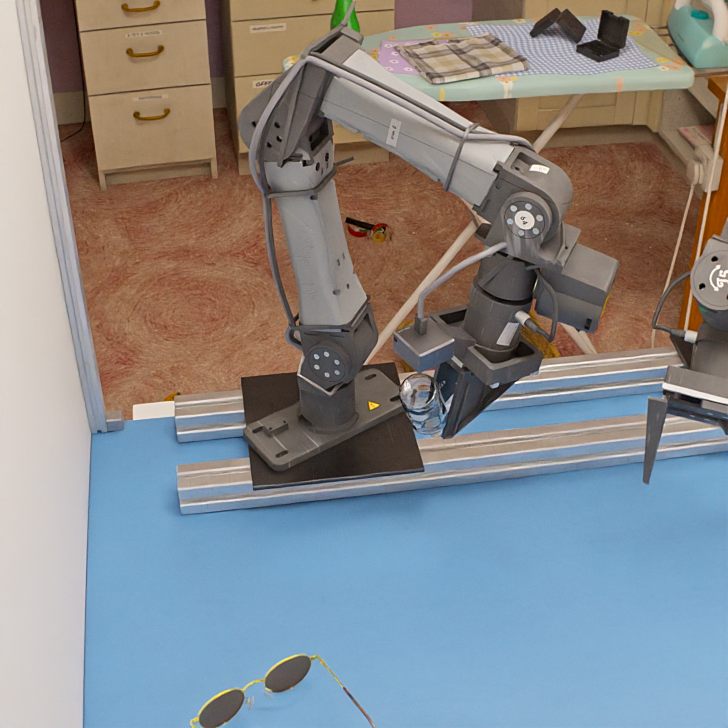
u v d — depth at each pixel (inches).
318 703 41.11
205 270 127.89
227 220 136.35
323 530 48.01
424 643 43.30
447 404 53.44
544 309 41.19
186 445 52.16
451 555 46.88
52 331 43.57
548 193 38.53
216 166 143.39
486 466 50.06
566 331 109.00
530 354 43.19
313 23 131.79
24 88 40.96
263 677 42.02
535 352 43.38
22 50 40.96
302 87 39.25
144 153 139.51
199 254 130.49
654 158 149.30
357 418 50.14
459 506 49.10
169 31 130.50
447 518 48.54
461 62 88.01
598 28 91.19
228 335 118.36
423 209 138.28
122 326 119.64
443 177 39.88
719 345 41.83
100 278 126.76
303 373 47.54
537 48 91.36
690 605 44.55
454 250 103.26
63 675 37.48
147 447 52.04
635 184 143.63
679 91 142.78
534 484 50.14
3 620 29.21
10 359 34.27
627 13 138.16
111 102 134.51
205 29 131.23
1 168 35.25
